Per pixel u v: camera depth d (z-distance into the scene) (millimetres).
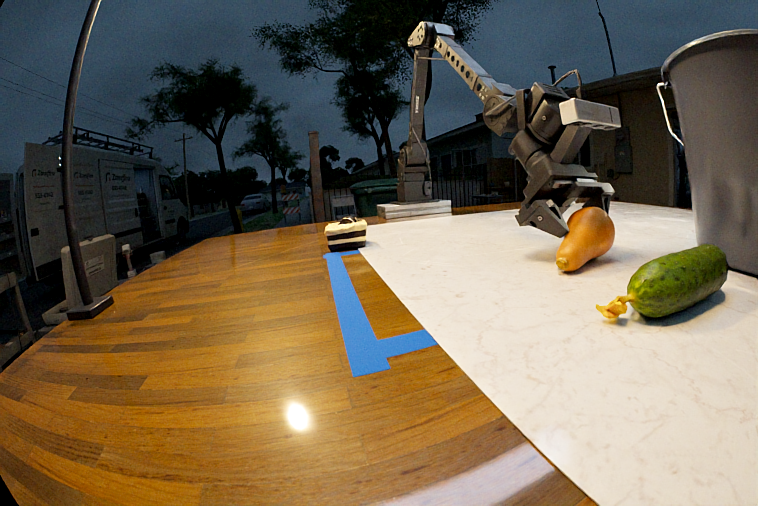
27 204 1129
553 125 316
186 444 81
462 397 127
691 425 67
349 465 88
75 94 142
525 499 67
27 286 2247
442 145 12068
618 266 281
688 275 143
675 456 58
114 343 148
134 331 176
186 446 80
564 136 307
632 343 141
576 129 285
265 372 148
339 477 82
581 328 171
